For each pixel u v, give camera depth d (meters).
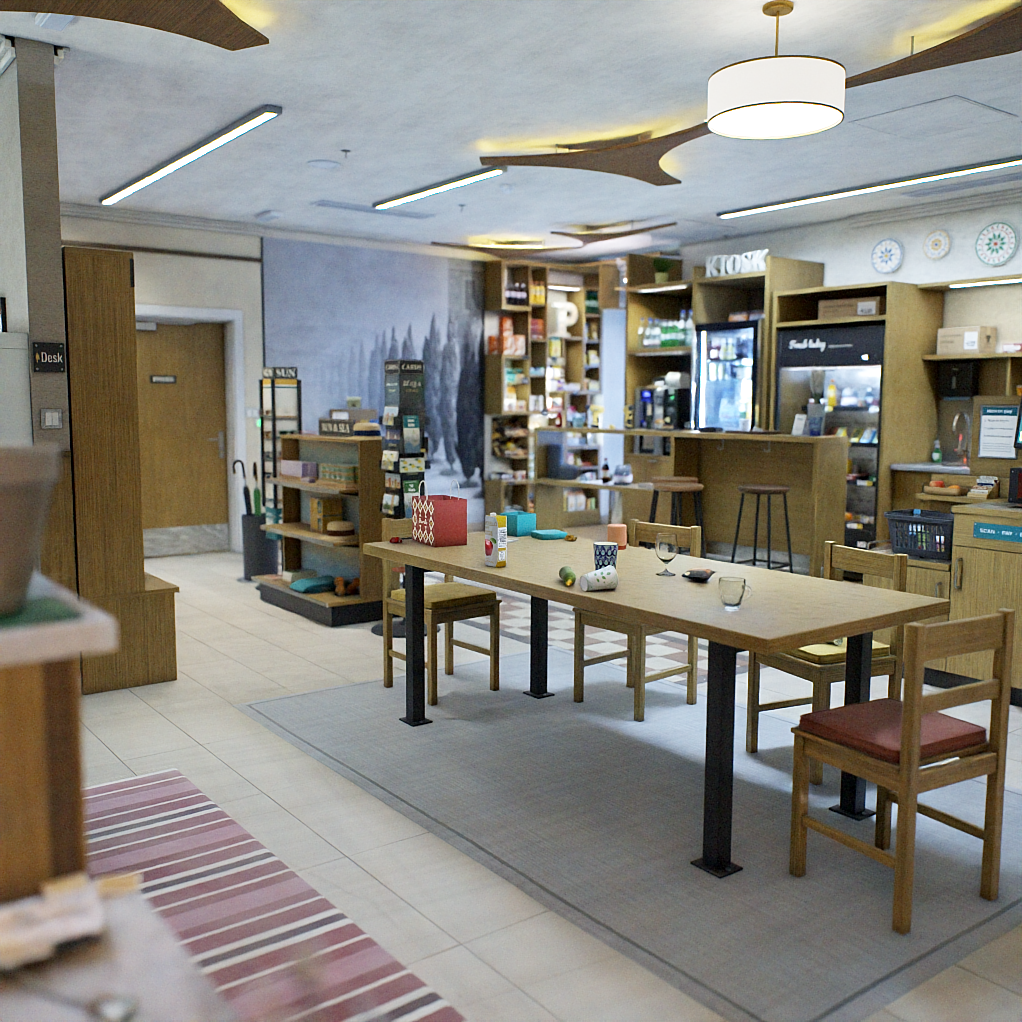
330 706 4.552
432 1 3.904
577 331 11.032
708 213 8.270
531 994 2.357
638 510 9.612
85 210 8.041
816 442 6.456
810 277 8.541
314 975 0.625
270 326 9.106
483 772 3.749
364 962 2.480
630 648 4.842
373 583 6.273
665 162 6.514
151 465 8.732
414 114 5.446
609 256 10.746
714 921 2.682
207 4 3.702
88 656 4.717
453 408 10.376
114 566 4.751
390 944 2.572
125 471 4.743
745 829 3.260
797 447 6.907
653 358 9.812
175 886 2.863
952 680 4.856
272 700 4.637
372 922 2.679
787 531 6.537
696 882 2.899
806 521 6.886
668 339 9.207
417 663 4.292
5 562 1.266
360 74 4.782
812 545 6.531
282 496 7.067
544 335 10.673
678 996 2.352
